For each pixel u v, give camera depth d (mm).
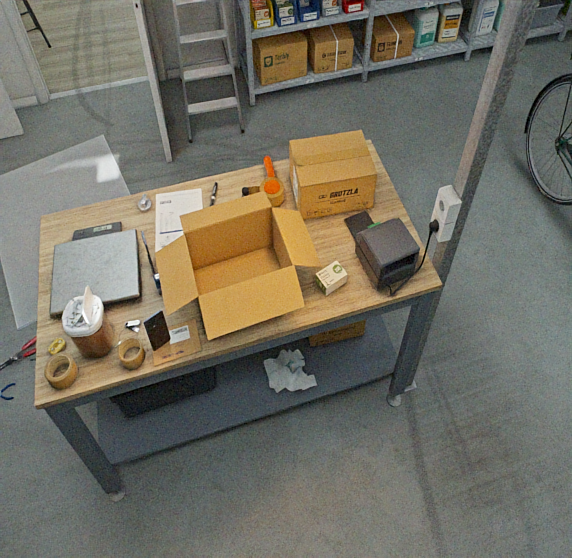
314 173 2090
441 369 2807
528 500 2432
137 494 2437
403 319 2981
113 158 3700
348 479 2481
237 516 2386
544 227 3378
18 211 3411
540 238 3326
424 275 2028
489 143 1642
